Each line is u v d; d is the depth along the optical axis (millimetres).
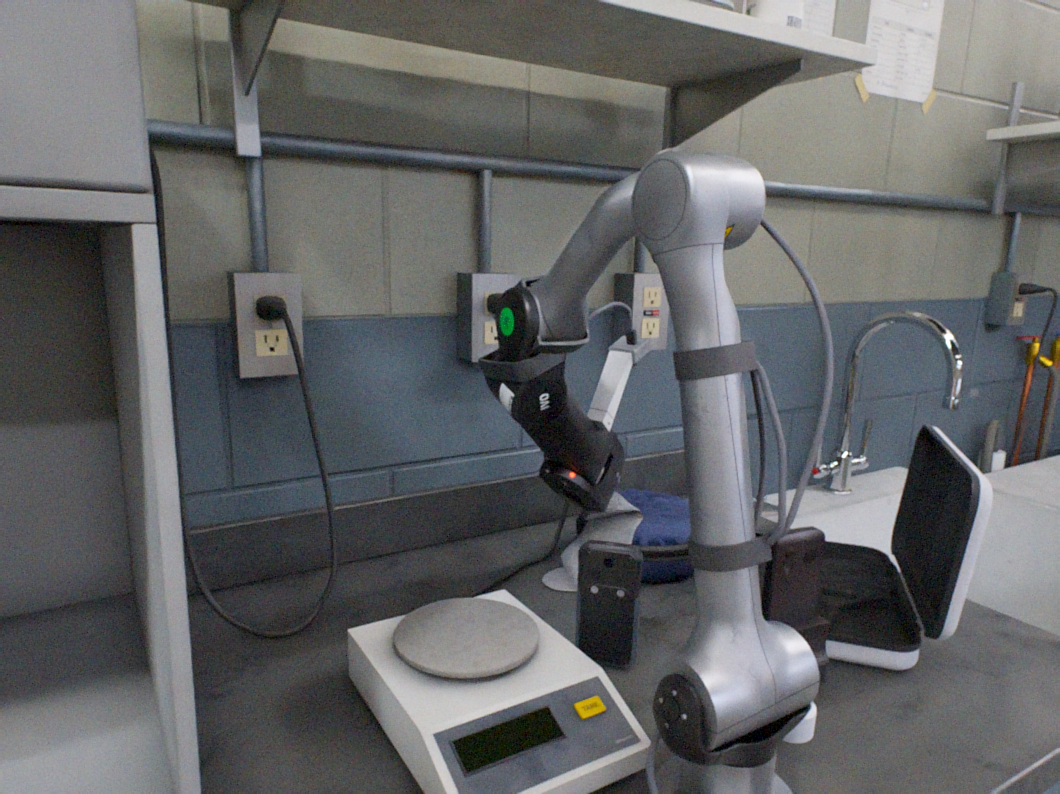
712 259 504
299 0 720
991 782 600
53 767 549
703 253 501
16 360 721
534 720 582
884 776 602
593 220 600
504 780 537
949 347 1225
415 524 1012
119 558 803
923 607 809
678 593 908
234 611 840
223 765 596
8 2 354
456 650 638
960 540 703
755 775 522
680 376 525
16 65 359
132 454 599
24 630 736
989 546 1470
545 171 1005
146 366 413
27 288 714
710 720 492
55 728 591
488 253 984
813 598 718
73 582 784
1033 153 1515
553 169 1009
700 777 535
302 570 940
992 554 1466
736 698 498
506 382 723
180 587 445
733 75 980
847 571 952
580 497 867
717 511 515
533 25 779
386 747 620
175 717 460
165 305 699
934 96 1451
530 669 637
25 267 710
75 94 373
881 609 852
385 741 627
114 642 716
